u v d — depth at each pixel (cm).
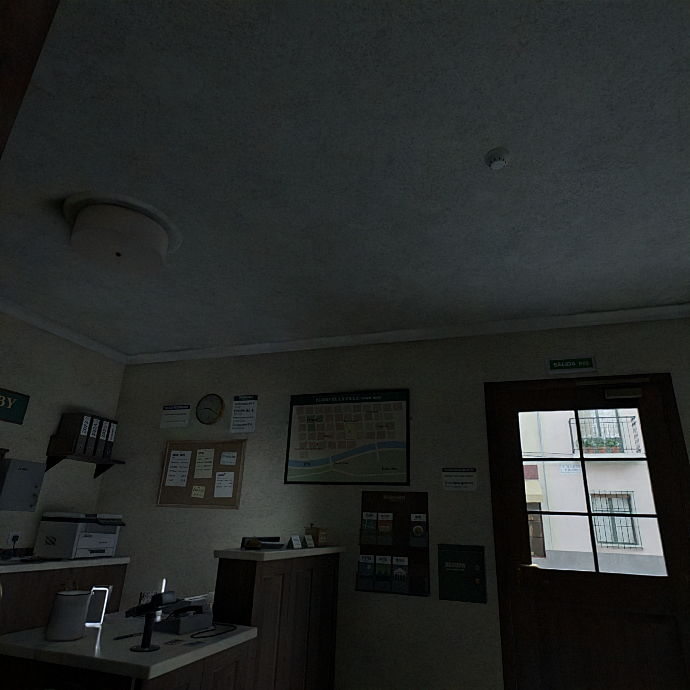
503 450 327.3
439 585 299.1
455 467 333.2
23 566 302.7
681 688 256.6
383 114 181.0
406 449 347.1
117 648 173.0
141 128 192.2
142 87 173.9
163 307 355.1
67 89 176.0
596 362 327.7
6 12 31.4
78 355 416.6
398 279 301.0
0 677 172.5
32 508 357.0
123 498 414.5
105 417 439.2
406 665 301.4
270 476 376.8
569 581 289.0
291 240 264.2
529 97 171.4
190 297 337.3
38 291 337.8
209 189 226.1
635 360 320.1
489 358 352.8
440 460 338.6
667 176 206.1
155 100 179.0
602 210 229.3
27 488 354.6
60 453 375.1
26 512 361.3
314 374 396.0
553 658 278.8
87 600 188.6
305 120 185.2
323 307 344.2
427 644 301.6
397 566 316.2
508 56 156.9
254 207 237.7
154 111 183.9
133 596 379.0
